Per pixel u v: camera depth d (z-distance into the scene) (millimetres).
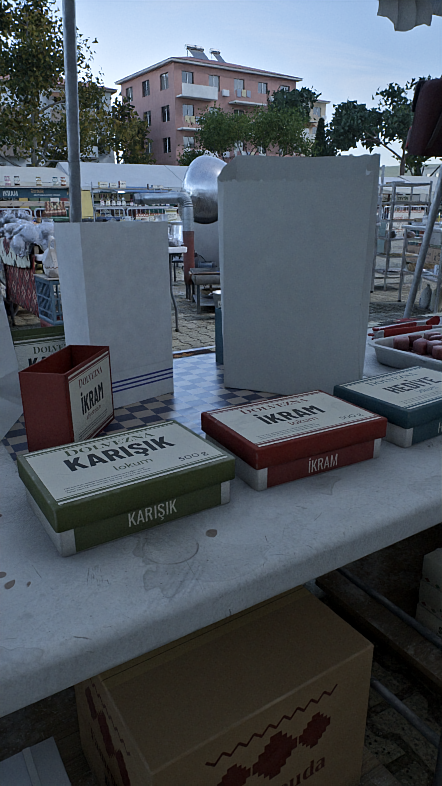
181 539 514
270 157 863
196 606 443
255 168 878
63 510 471
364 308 853
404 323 1467
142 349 862
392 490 600
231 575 465
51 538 511
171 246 4657
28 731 1056
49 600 435
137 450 579
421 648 1247
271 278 851
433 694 1233
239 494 595
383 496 588
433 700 1218
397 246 15661
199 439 605
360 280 799
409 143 2896
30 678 379
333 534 522
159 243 837
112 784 849
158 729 717
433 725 1157
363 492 597
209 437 684
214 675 800
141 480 514
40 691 386
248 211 838
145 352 868
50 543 510
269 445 589
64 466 544
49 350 868
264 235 836
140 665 818
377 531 545
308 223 801
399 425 699
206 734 710
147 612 425
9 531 530
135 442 599
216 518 549
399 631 1297
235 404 865
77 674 399
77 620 414
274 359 892
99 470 535
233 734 725
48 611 423
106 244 773
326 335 842
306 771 846
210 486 557
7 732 1055
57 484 508
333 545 516
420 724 926
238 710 743
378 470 646
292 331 864
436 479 624
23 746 1027
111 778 847
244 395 907
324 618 909
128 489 501
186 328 5052
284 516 551
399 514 562
